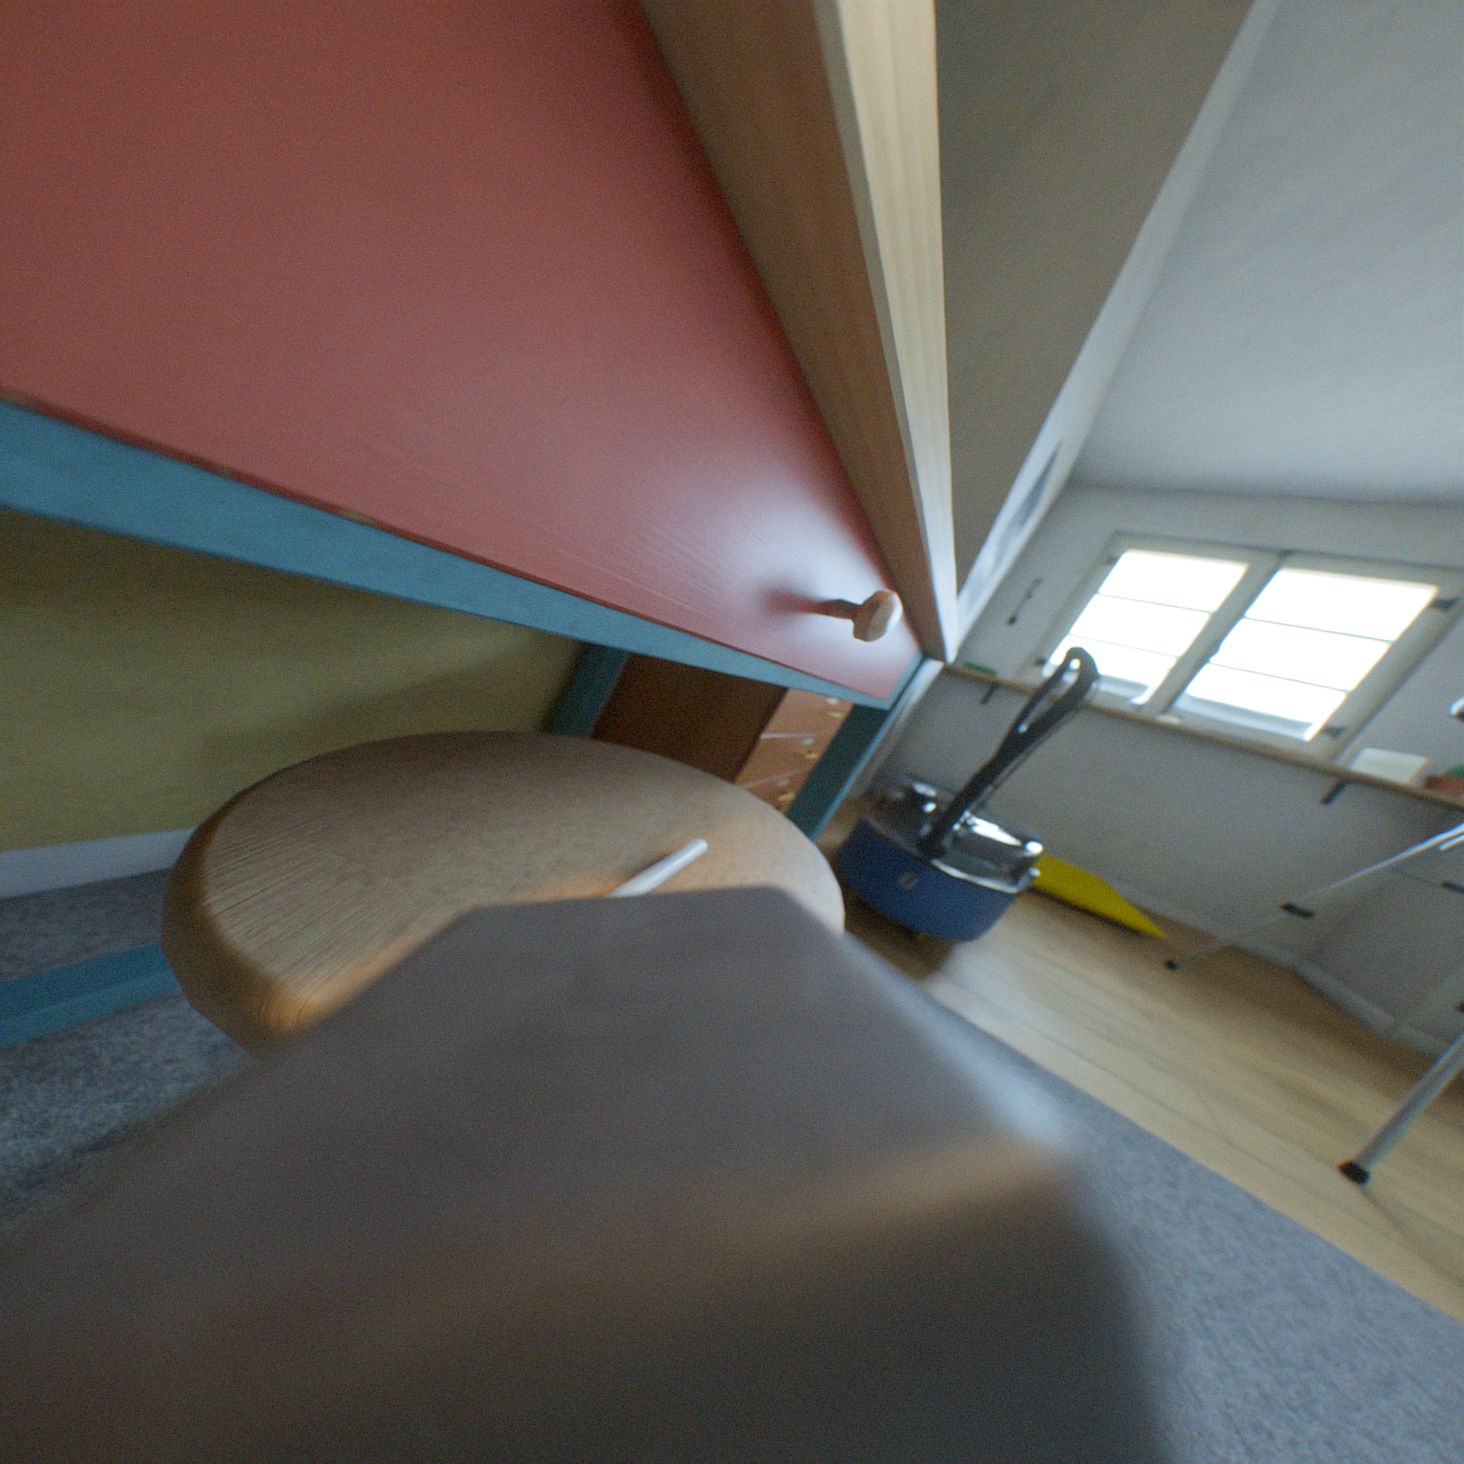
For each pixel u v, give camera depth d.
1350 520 1.547
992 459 1.046
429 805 0.207
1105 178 0.720
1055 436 1.121
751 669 0.186
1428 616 1.459
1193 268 1.020
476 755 0.280
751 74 0.059
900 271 0.086
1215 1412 0.347
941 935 0.833
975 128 0.760
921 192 0.079
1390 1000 1.238
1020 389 0.940
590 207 0.062
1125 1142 0.577
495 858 0.184
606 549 0.095
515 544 0.079
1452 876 1.285
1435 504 1.451
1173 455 1.602
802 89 0.059
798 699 0.871
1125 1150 0.564
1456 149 0.738
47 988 0.269
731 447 0.108
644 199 0.067
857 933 0.872
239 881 0.134
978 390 0.980
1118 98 0.670
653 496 0.097
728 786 0.384
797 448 0.128
